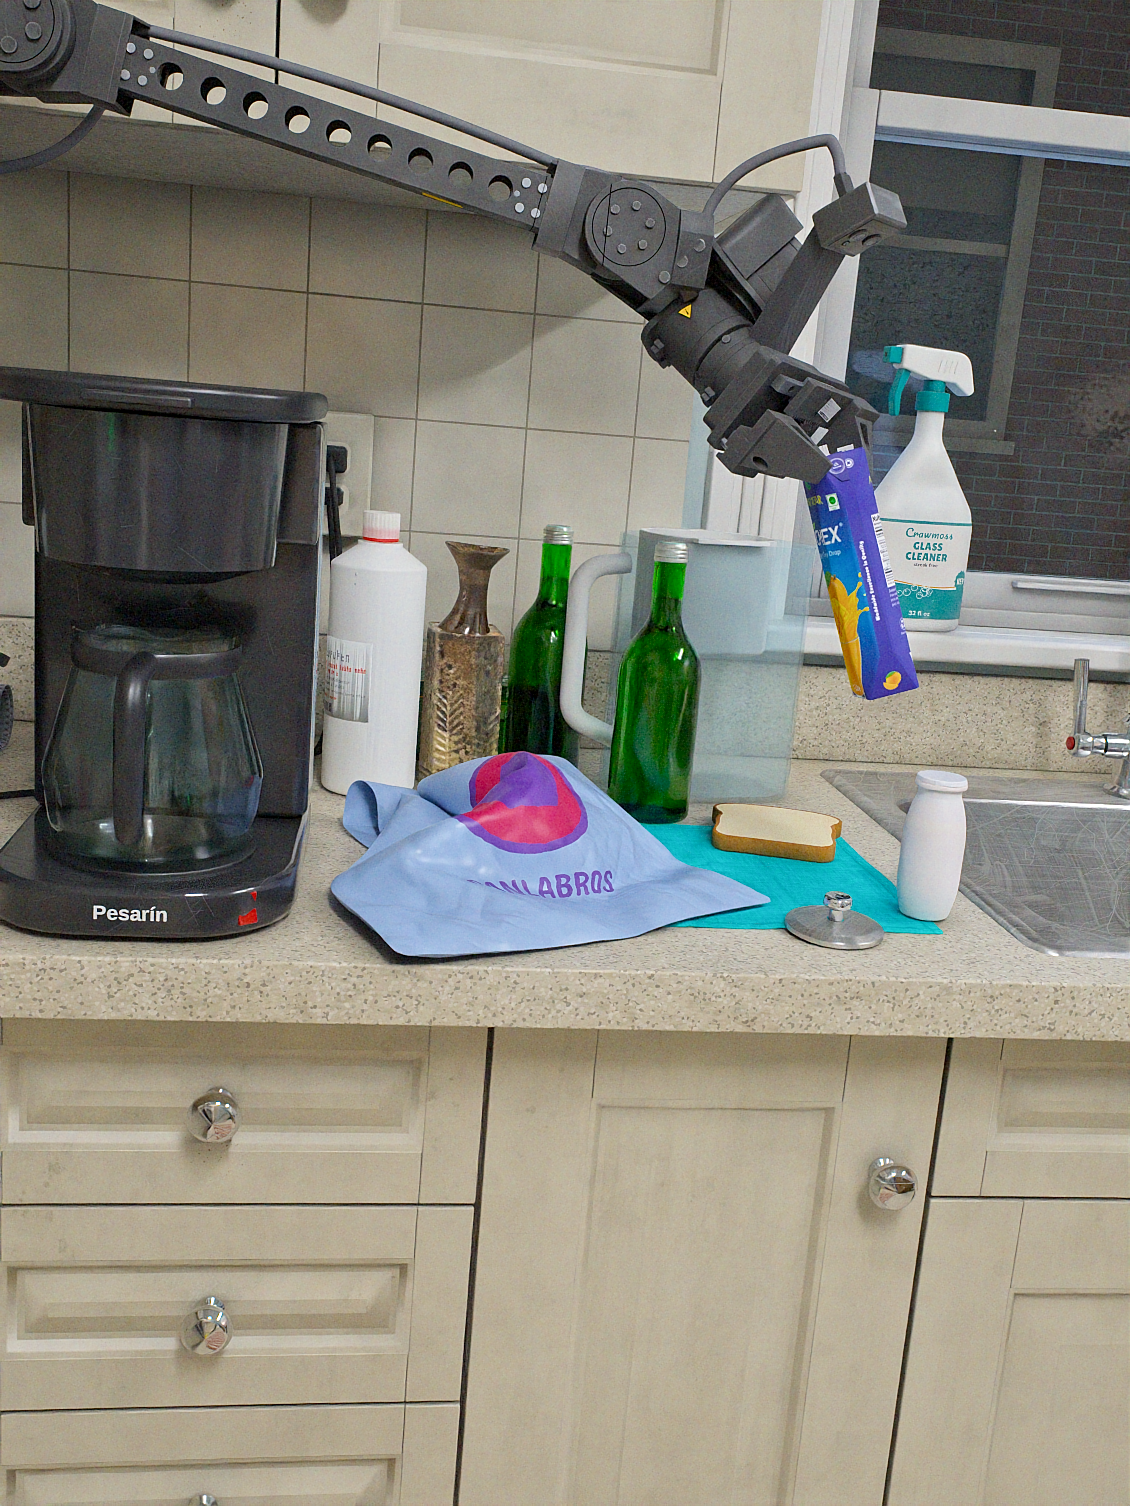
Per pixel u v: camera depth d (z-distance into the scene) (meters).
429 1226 1.012
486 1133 1.003
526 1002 0.925
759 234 0.982
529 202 0.976
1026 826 1.456
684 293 0.994
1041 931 1.064
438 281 1.420
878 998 0.956
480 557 1.269
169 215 1.376
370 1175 0.998
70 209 1.364
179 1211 0.986
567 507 1.485
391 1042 0.978
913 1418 1.099
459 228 1.411
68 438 0.856
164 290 1.390
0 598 1.434
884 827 1.318
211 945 0.915
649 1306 1.050
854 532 0.951
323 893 1.026
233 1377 1.019
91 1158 0.969
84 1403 1.008
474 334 1.435
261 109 1.068
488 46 1.083
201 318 1.400
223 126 0.968
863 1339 1.078
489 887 0.989
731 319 0.993
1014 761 1.599
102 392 0.820
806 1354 1.077
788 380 0.944
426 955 0.901
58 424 0.857
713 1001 0.941
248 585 1.025
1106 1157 1.070
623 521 1.496
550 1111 1.004
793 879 1.142
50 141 1.189
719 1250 1.047
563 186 0.974
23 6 0.903
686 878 1.070
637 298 1.050
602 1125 1.021
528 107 1.091
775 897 1.095
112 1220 0.981
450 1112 0.995
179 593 1.021
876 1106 1.036
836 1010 0.954
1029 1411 1.117
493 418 1.456
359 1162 0.995
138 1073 0.965
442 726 1.300
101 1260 0.986
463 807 1.115
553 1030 0.991
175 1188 0.981
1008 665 1.550
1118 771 1.505
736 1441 1.085
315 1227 1.001
